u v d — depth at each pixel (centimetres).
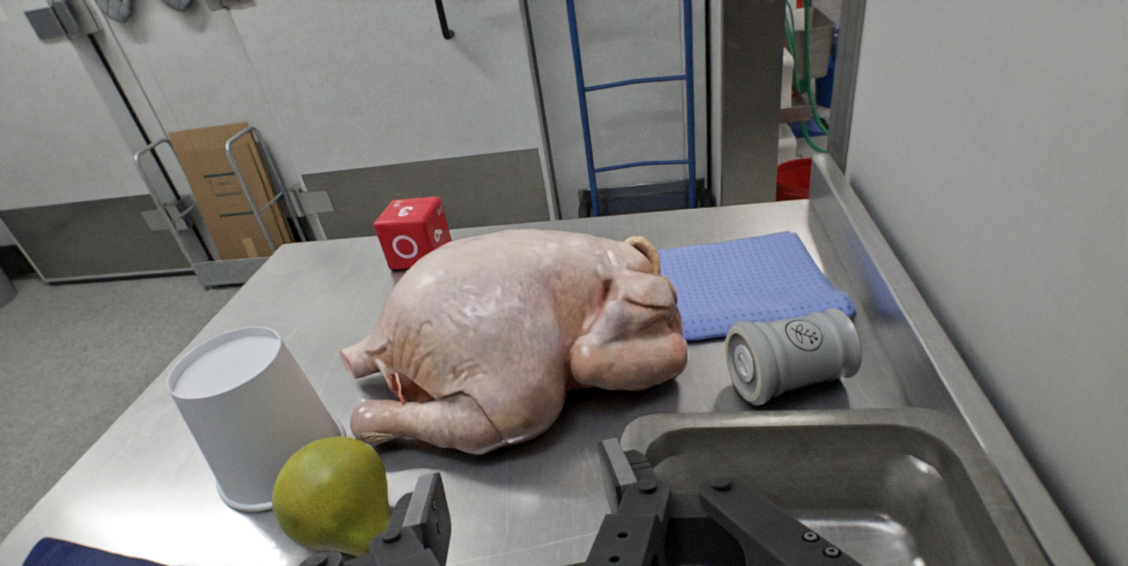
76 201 267.8
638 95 219.6
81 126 245.3
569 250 43.9
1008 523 26.3
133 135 250.8
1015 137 33.6
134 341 243.6
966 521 28.8
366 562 16.2
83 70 231.0
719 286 54.9
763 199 192.2
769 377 39.6
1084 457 29.2
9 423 211.1
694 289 55.1
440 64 213.5
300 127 234.7
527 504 39.4
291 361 42.2
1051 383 31.5
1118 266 26.4
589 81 219.1
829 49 268.9
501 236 44.5
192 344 62.6
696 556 15.8
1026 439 34.0
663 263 59.4
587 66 216.2
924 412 31.9
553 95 223.8
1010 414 35.5
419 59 213.5
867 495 33.9
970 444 29.9
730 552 15.5
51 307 282.3
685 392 45.3
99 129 245.0
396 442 46.0
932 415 31.7
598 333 42.2
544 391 40.7
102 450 50.9
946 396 35.2
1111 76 26.2
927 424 31.3
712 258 58.7
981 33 36.5
